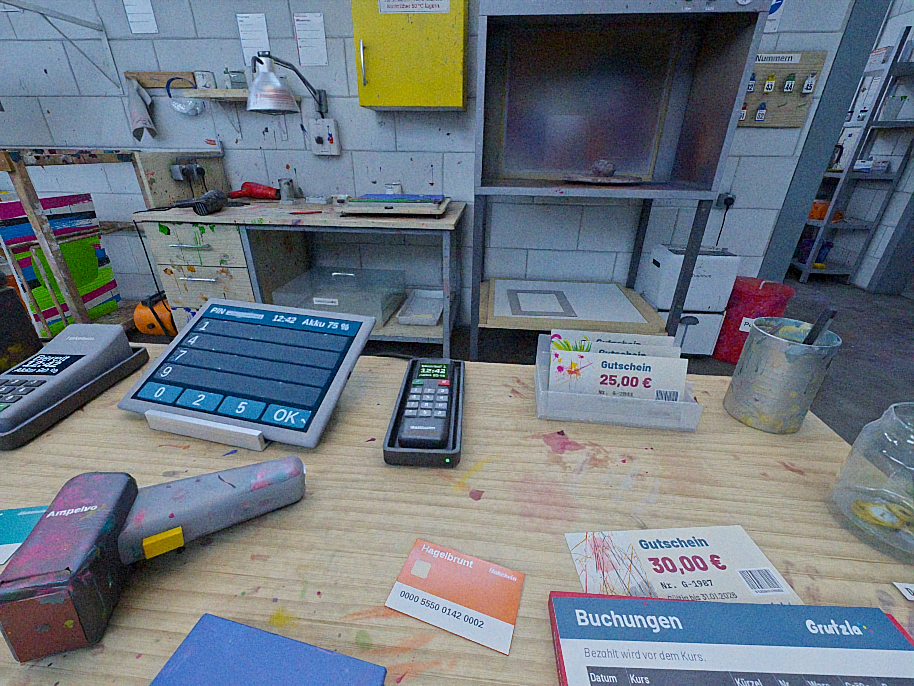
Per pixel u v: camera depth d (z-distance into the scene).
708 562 0.296
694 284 1.953
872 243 3.226
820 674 0.221
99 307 2.391
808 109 1.864
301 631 0.251
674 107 1.711
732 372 2.039
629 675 0.220
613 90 1.717
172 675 0.215
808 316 2.738
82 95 2.142
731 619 0.246
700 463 0.389
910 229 2.962
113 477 0.277
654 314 1.902
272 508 0.322
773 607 0.253
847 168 3.039
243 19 1.917
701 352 2.103
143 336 2.342
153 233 1.752
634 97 1.721
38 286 2.044
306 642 0.246
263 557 0.296
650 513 0.335
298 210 1.845
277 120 2.042
